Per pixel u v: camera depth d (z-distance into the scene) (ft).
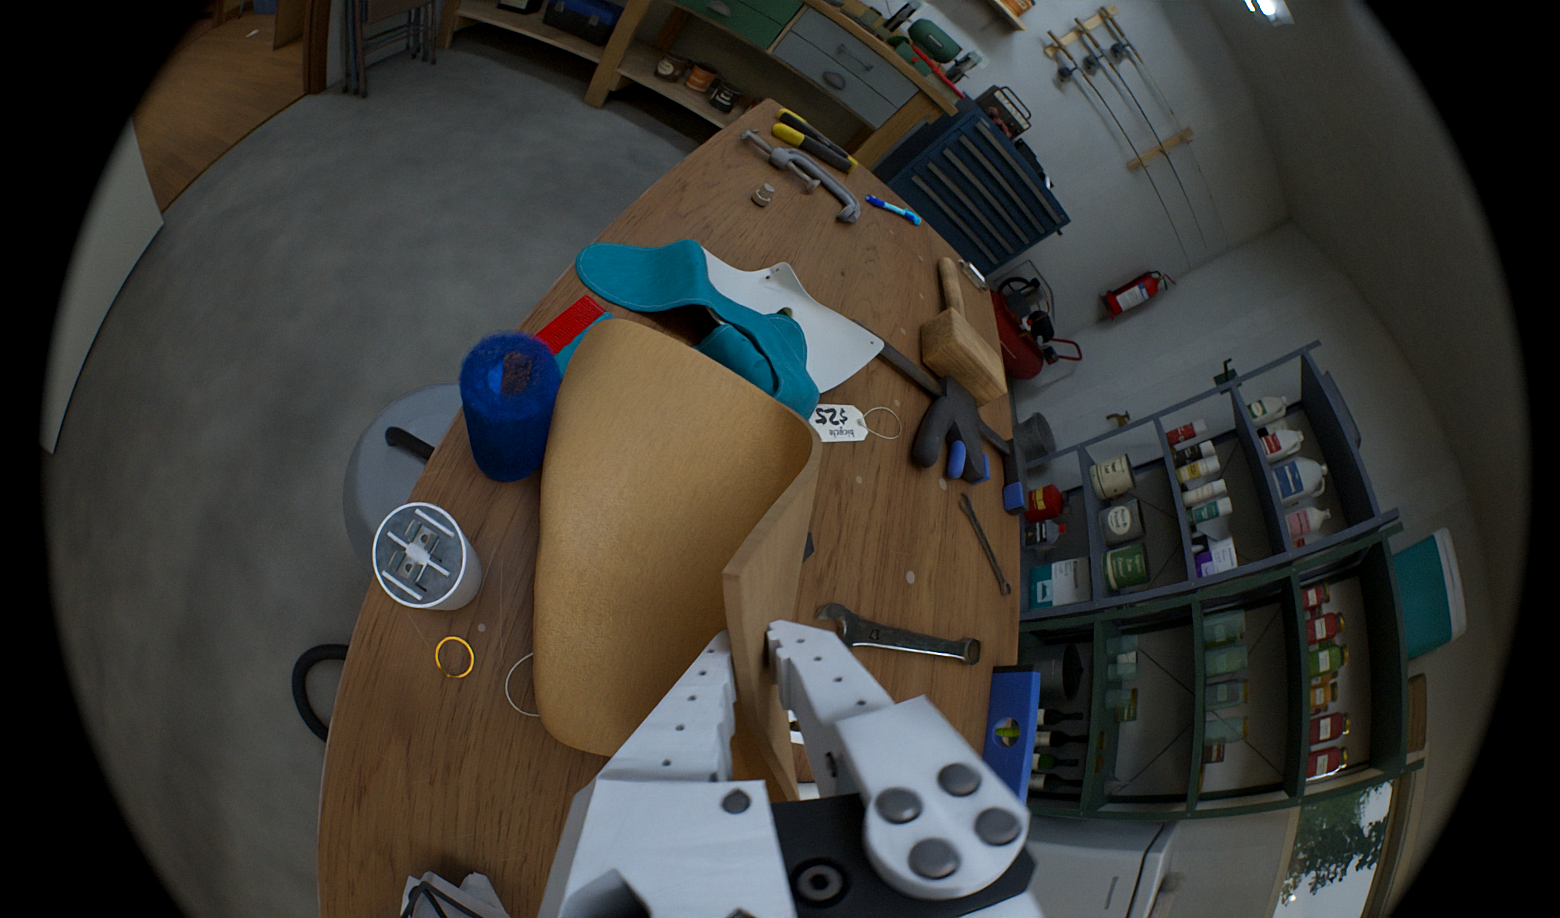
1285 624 2.489
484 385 0.461
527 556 0.666
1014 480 1.726
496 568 0.626
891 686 1.049
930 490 1.404
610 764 0.201
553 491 0.602
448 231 2.763
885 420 1.373
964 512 1.485
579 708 0.547
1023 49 3.502
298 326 1.755
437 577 0.396
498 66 3.424
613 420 0.651
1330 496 2.411
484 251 2.964
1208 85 2.346
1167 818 2.190
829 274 1.473
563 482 0.608
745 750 0.691
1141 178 4.437
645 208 1.066
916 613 1.187
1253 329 3.991
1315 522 2.187
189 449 0.923
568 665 0.555
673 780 0.194
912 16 3.587
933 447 1.333
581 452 0.628
